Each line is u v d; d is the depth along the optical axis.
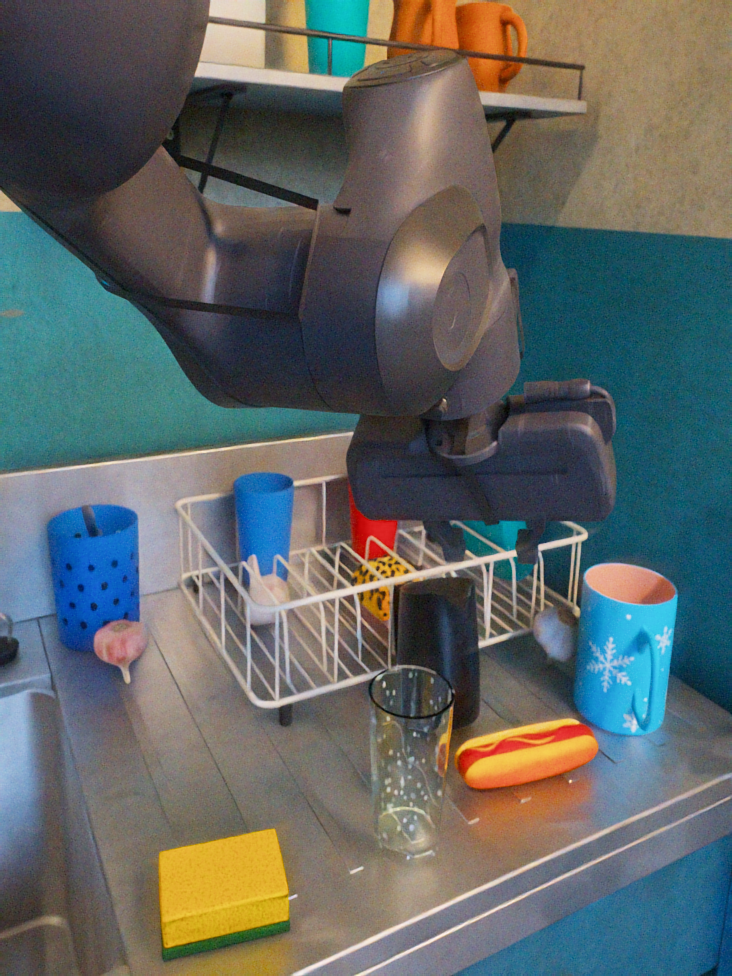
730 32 0.835
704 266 0.889
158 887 0.646
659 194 0.934
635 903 0.792
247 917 0.597
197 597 1.094
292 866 0.669
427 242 0.401
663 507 0.970
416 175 0.419
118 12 0.221
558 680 0.935
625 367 1.002
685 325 0.918
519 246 1.159
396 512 0.628
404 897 0.644
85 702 0.870
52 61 0.219
